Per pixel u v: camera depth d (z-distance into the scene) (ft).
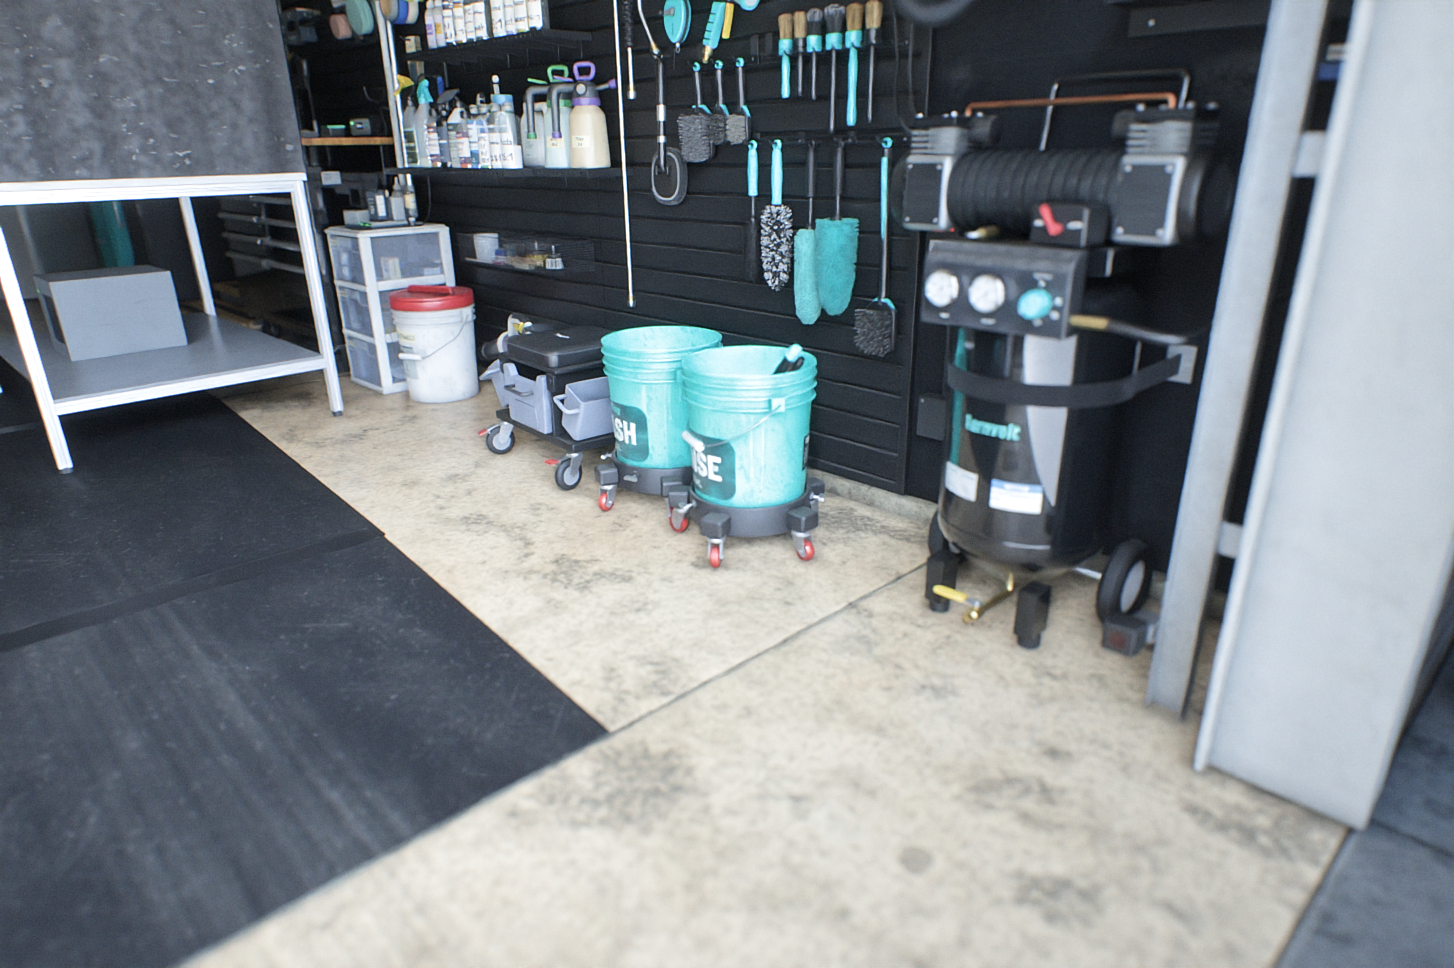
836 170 6.835
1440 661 5.366
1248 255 4.050
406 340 10.855
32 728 4.914
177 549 7.100
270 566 6.778
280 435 9.944
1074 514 5.248
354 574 6.629
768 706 5.013
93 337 10.283
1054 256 4.597
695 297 8.724
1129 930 3.559
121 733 4.858
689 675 5.319
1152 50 5.304
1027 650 5.515
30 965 3.476
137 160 8.563
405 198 11.313
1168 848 3.965
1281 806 4.200
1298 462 3.818
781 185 7.386
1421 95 3.216
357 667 5.437
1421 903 3.659
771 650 5.565
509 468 8.797
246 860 3.972
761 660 5.459
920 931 3.571
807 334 7.794
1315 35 3.586
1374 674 3.821
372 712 5.000
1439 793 4.265
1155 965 3.407
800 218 7.508
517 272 11.055
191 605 6.218
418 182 12.297
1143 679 5.200
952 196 5.355
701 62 7.816
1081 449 5.098
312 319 12.380
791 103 7.262
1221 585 5.837
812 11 6.700
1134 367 5.122
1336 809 4.080
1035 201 4.986
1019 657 5.442
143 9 8.298
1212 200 4.495
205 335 11.526
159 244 16.818
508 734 4.792
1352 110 3.360
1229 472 4.269
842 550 6.907
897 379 7.218
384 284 11.156
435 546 7.102
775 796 4.322
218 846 4.055
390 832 4.120
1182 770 4.450
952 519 5.634
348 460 9.105
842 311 7.444
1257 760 4.285
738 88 7.466
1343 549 3.781
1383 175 3.354
